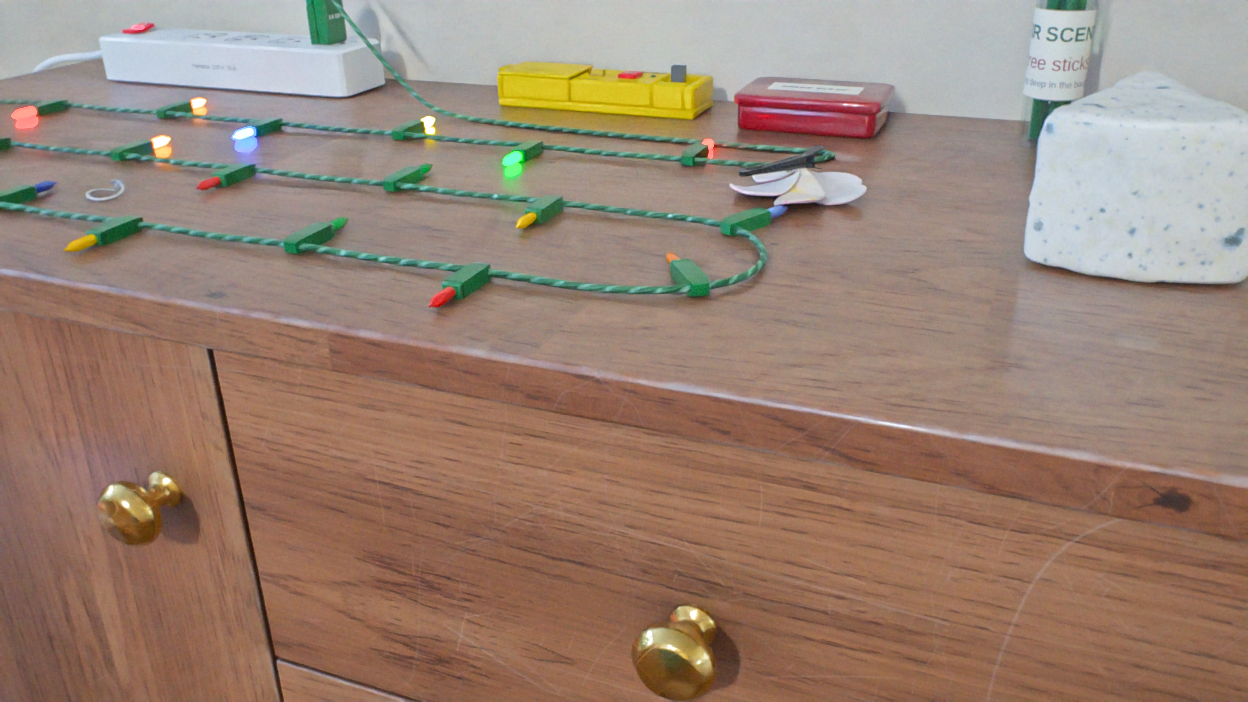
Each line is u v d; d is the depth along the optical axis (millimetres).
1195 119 417
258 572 534
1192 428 335
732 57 766
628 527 424
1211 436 330
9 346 531
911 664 398
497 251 496
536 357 392
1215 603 342
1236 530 315
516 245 502
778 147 643
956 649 387
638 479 412
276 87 827
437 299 430
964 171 599
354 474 472
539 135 694
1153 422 339
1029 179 582
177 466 518
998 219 522
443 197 574
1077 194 441
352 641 520
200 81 853
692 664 399
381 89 838
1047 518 353
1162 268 437
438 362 408
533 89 761
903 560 381
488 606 473
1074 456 325
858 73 737
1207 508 315
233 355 471
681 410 373
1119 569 350
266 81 828
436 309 434
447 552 469
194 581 551
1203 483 313
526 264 479
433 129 715
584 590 447
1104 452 323
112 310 468
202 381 486
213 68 843
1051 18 607
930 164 613
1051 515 352
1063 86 619
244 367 472
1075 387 362
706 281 439
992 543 364
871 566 387
